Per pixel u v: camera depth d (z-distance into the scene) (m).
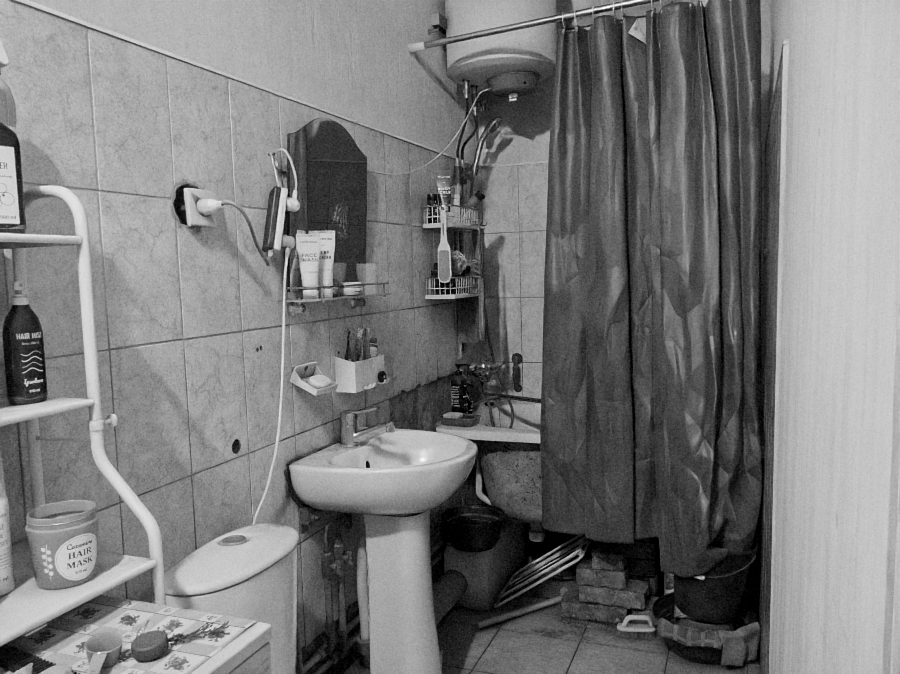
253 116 1.866
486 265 3.517
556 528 2.724
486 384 3.229
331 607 2.126
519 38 2.783
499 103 3.433
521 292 3.467
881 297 0.492
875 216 0.520
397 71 2.664
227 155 1.773
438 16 2.867
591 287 2.574
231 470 1.789
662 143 2.438
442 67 3.062
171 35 1.612
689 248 2.401
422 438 2.345
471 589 2.934
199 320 1.682
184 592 1.407
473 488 3.425
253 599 1.496
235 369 1.802
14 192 1.071
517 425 3.384
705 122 2.401
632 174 2.524
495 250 3.495
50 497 1.321
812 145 1.017
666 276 2.449
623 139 2.494
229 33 1.793
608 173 2.499
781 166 1.671
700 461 2.375
